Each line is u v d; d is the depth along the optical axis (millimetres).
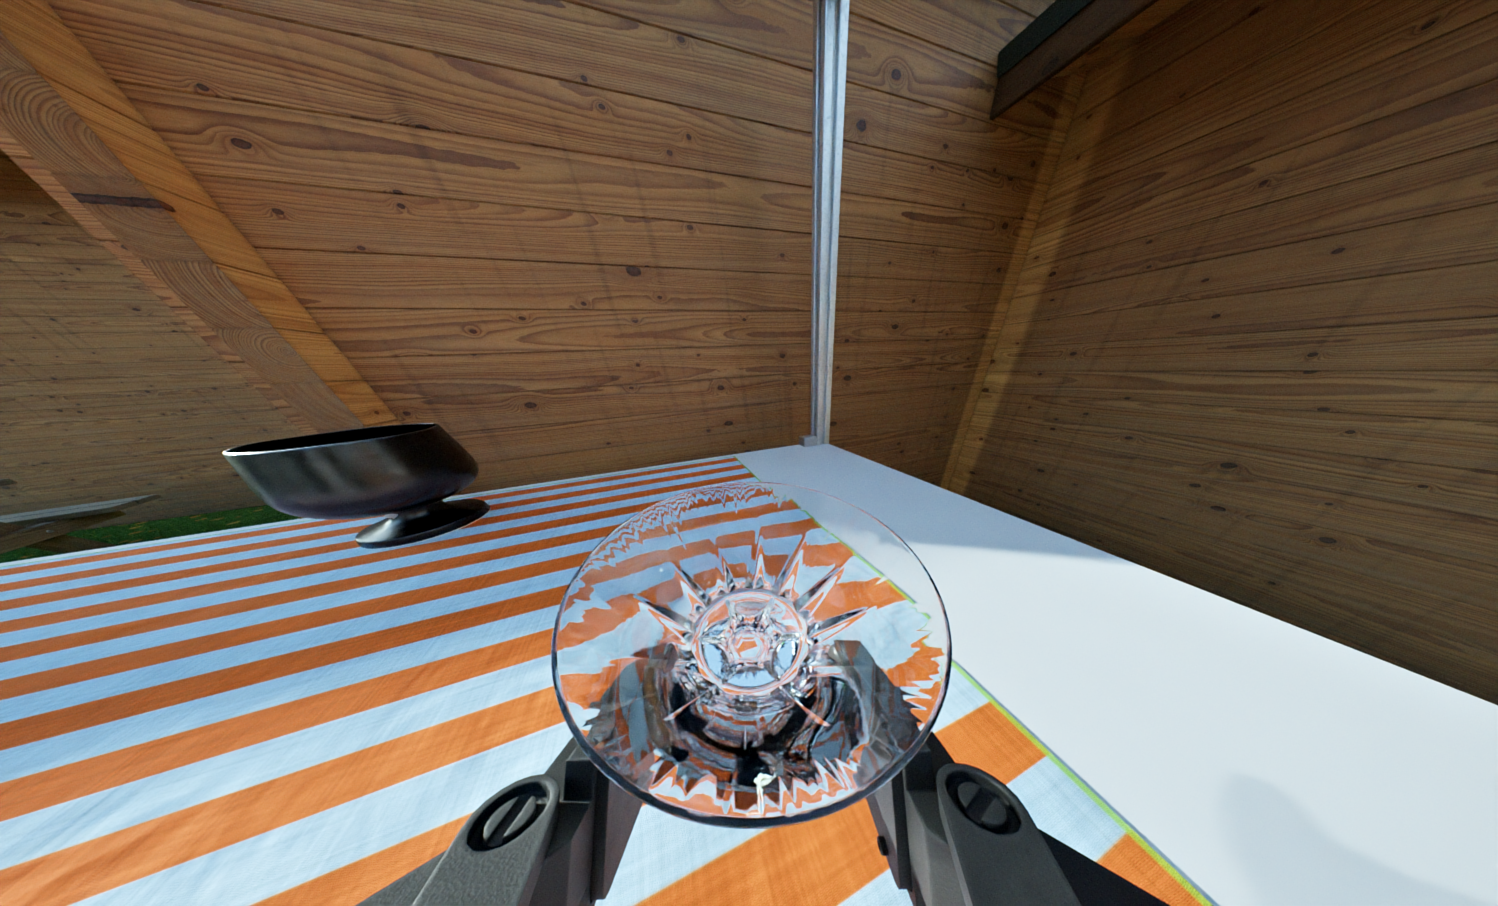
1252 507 727
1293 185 584
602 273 637
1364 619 639
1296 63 552
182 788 173
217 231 436
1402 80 486
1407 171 500
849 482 558
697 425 886
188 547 449
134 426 1961
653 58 517
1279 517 698
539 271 602
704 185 623
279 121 429
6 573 406
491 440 721
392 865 141
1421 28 467
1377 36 493
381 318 559
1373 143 516
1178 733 174
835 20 434
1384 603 615
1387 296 538
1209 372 729
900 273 868
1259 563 740
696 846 141
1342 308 574
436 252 542
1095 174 806
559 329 660
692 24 513
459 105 474
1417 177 495
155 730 204
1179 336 755
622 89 522
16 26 320
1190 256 709
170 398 1954
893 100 661
